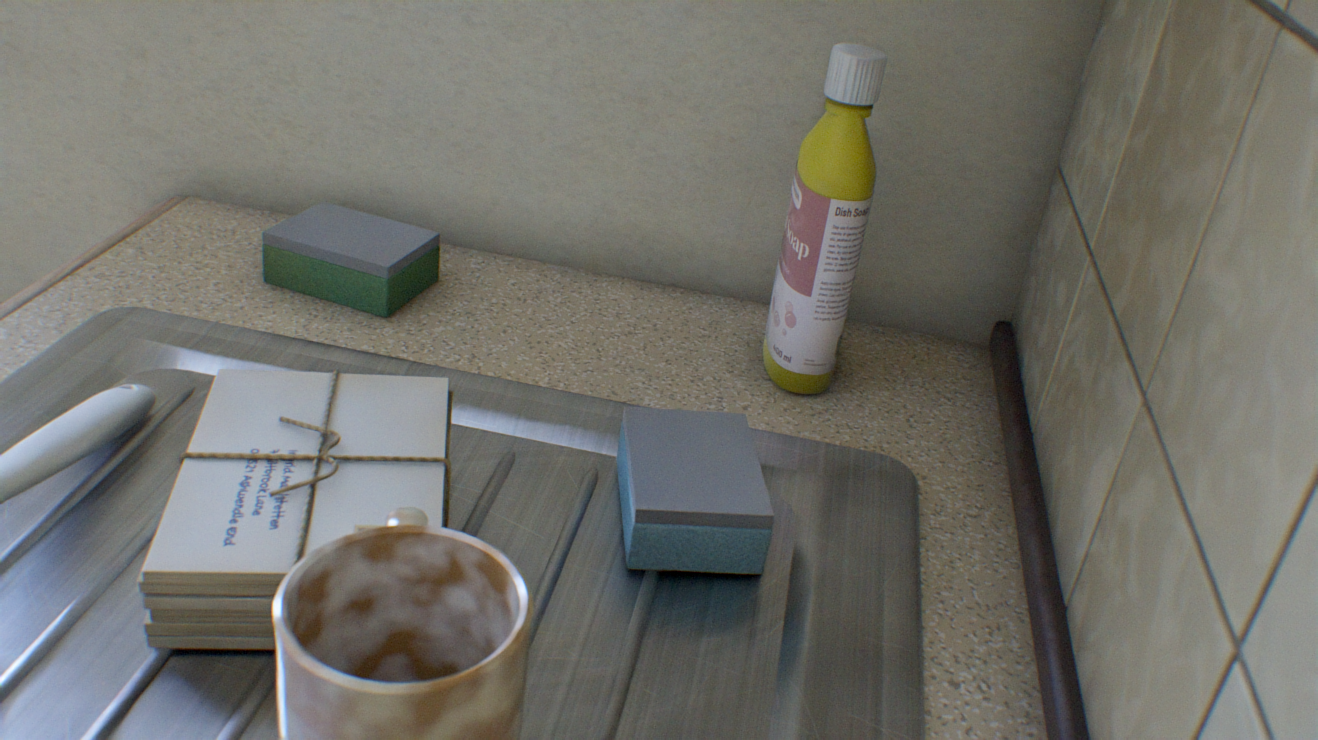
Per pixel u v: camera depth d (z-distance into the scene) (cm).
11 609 49.4
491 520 58.5
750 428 67.3
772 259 81.3
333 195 85.0
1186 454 42.1
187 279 75.7
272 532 49.3
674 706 49.1
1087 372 57.6
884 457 66.3
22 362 65.1
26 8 82.7
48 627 48.8
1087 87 69.8
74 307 70.9
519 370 70.7
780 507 62.3
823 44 74.2
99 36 82.7
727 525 55.3
